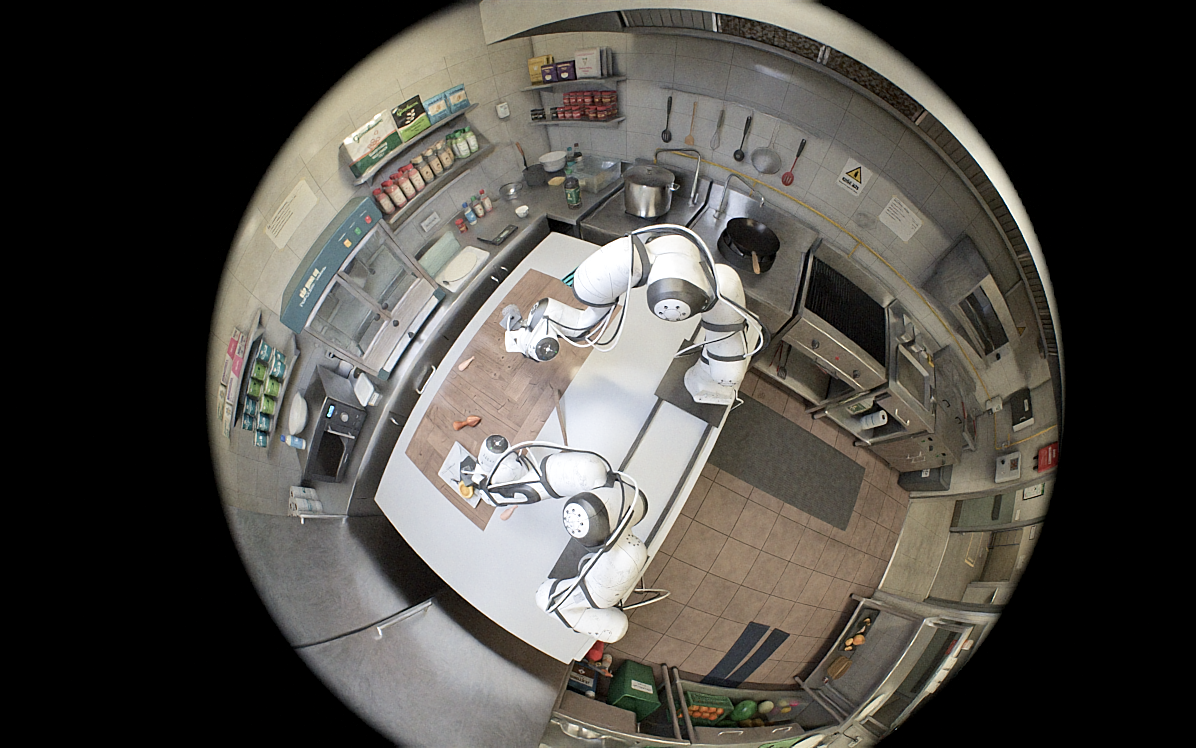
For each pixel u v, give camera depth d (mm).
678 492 925
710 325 571
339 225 369
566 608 453
